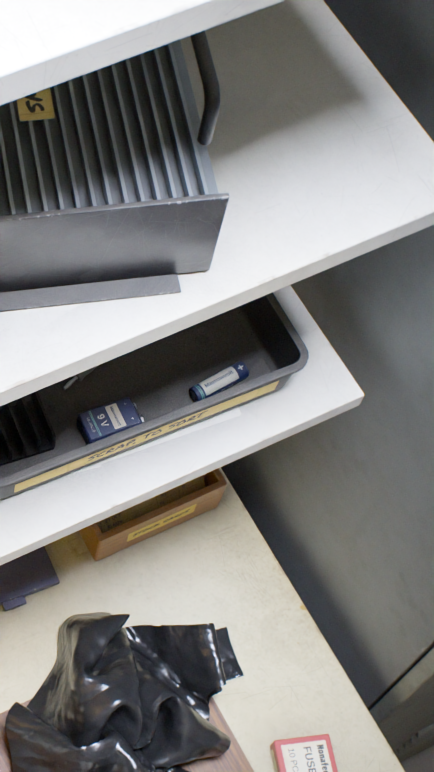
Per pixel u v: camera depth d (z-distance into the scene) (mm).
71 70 542
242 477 1489
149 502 1390
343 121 858
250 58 881
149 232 756
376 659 1340
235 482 1515
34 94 767
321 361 1087
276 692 1338
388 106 863
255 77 873
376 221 822
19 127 769
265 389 1049
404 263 999
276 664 1351
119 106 769
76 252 765
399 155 846
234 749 1310
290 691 1338
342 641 1405
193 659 1301
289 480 1367
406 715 1461
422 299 995
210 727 1271
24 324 786
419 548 1158
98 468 1041
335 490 1272
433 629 1194
